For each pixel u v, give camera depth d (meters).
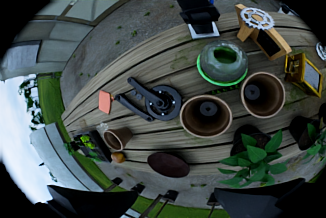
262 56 0.192
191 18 0.134
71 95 2.363
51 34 0.750
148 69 0.351
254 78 0.181
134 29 1.093
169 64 0.318
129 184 2.522
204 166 0.370
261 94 0.222
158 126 0.399
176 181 1.583
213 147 0.335
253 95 0.238
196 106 0.297
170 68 0.321
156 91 0.349
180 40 0.277
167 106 0.349
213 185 1.296
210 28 0.197
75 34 1.283
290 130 0.187
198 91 0.308
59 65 2.070
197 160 0.375
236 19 0.172
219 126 0.238
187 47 0.278
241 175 0.151
